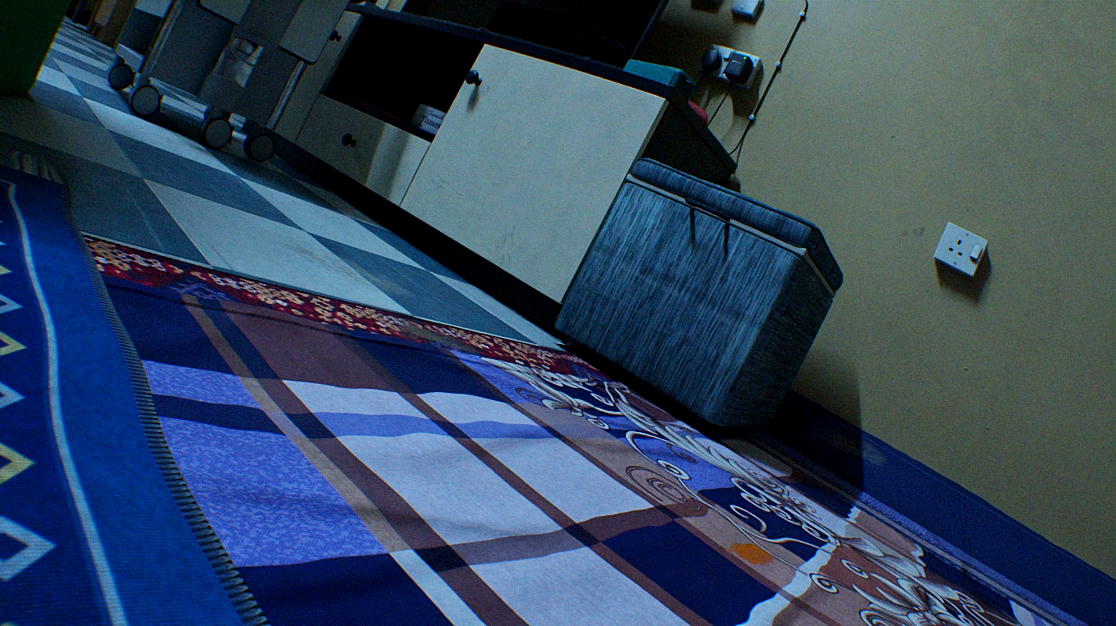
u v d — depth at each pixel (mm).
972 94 1276
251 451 317
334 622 231
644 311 1087
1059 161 1156
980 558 1112
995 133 1239
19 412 214
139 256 477
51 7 701
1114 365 1045
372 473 370
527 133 1323
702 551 515
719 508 661
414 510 354
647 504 567
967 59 1289
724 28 1623
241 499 273
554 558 383
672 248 1080
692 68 1652
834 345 1364
